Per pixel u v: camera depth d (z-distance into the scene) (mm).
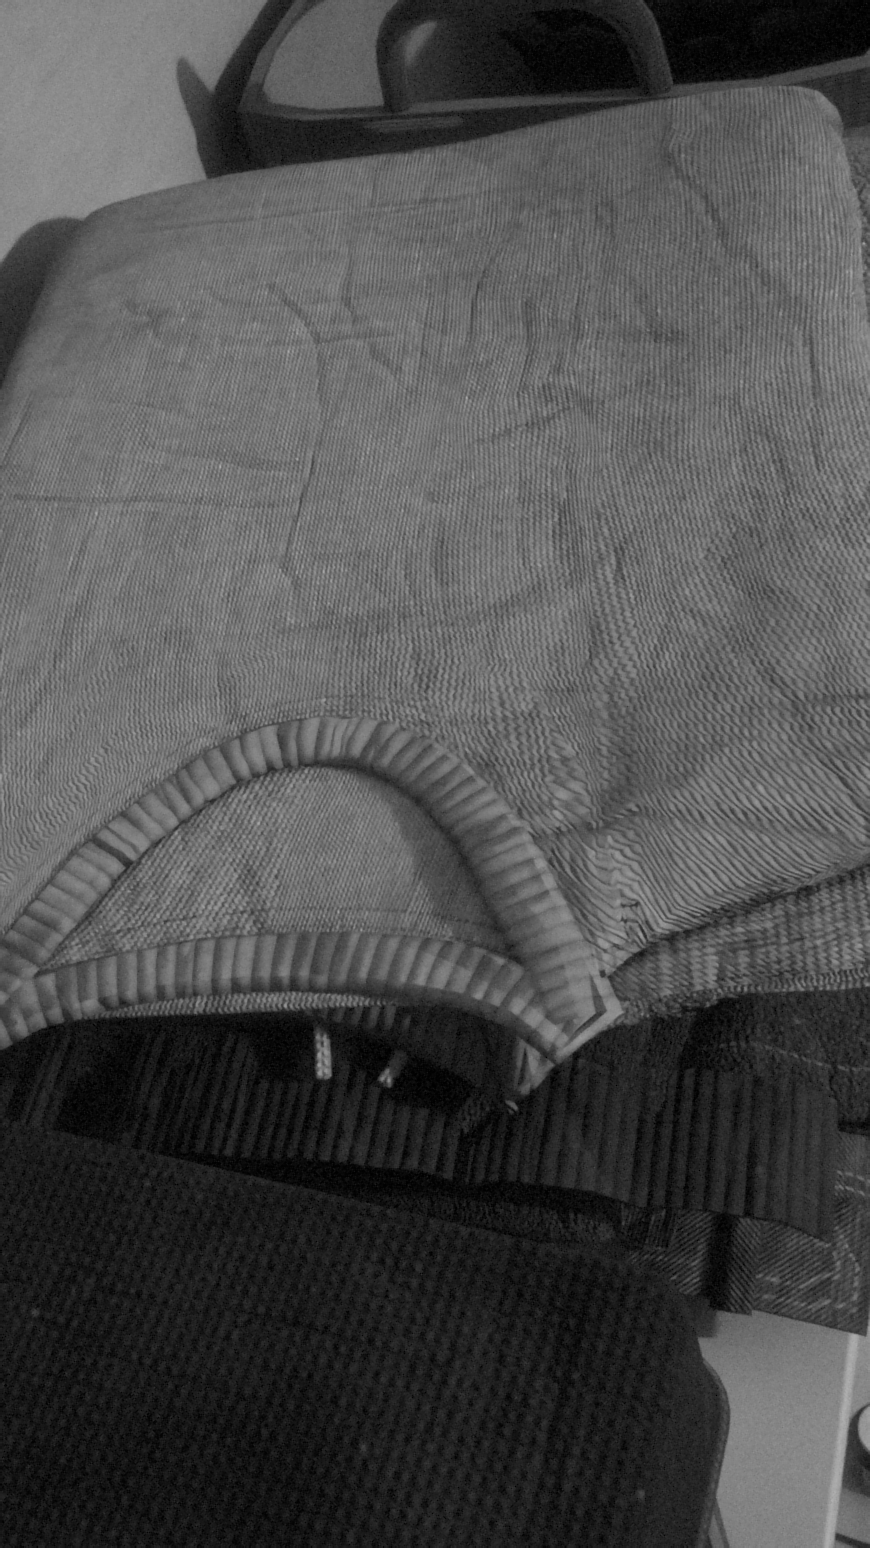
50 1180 281
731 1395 431
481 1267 248
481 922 318
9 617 405
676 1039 387
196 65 633
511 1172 369
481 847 325
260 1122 398
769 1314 441
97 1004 333
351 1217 260
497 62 827
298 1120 393
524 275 438
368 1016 396
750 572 346
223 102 656
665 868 308
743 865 302
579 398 400
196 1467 242
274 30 693
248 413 437
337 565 392
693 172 432
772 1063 380
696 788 316
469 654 361
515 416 404
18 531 425
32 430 451
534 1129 374
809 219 404
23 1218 277
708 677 333
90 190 571
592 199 446
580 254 435
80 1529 241
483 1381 237
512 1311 243
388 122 587
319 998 320
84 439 444
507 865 321
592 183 449
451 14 540
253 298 467
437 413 416
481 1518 226
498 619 364
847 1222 430
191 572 403
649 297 413
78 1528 241
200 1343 254
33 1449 251
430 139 587
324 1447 238
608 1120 373
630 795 321
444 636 367
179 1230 267
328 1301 252
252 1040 414
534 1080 374
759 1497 413
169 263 484
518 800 332
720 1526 336
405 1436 236
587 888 313
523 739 341
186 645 388
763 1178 359
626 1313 237
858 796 302
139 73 595
